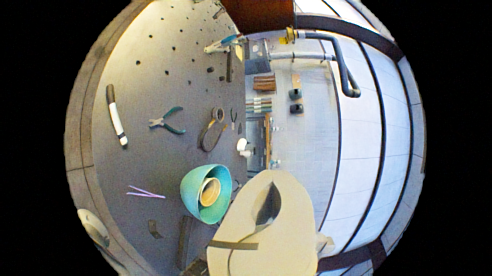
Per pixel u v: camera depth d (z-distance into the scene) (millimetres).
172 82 255
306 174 2116
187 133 337
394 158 1130
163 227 202
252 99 2270
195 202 212
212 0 257
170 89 254
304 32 1022
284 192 83
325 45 1694
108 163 99
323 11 1212
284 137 2221
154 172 218
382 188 1338
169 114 258
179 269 162
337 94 1721
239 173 768
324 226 2096
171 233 220
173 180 275
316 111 1947
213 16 324
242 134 821
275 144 2294
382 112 1289
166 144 260
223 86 543
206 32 334
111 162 107
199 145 395
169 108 262
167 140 263
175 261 179
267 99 2188
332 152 1892
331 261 1508
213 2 267
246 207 74
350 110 1756
